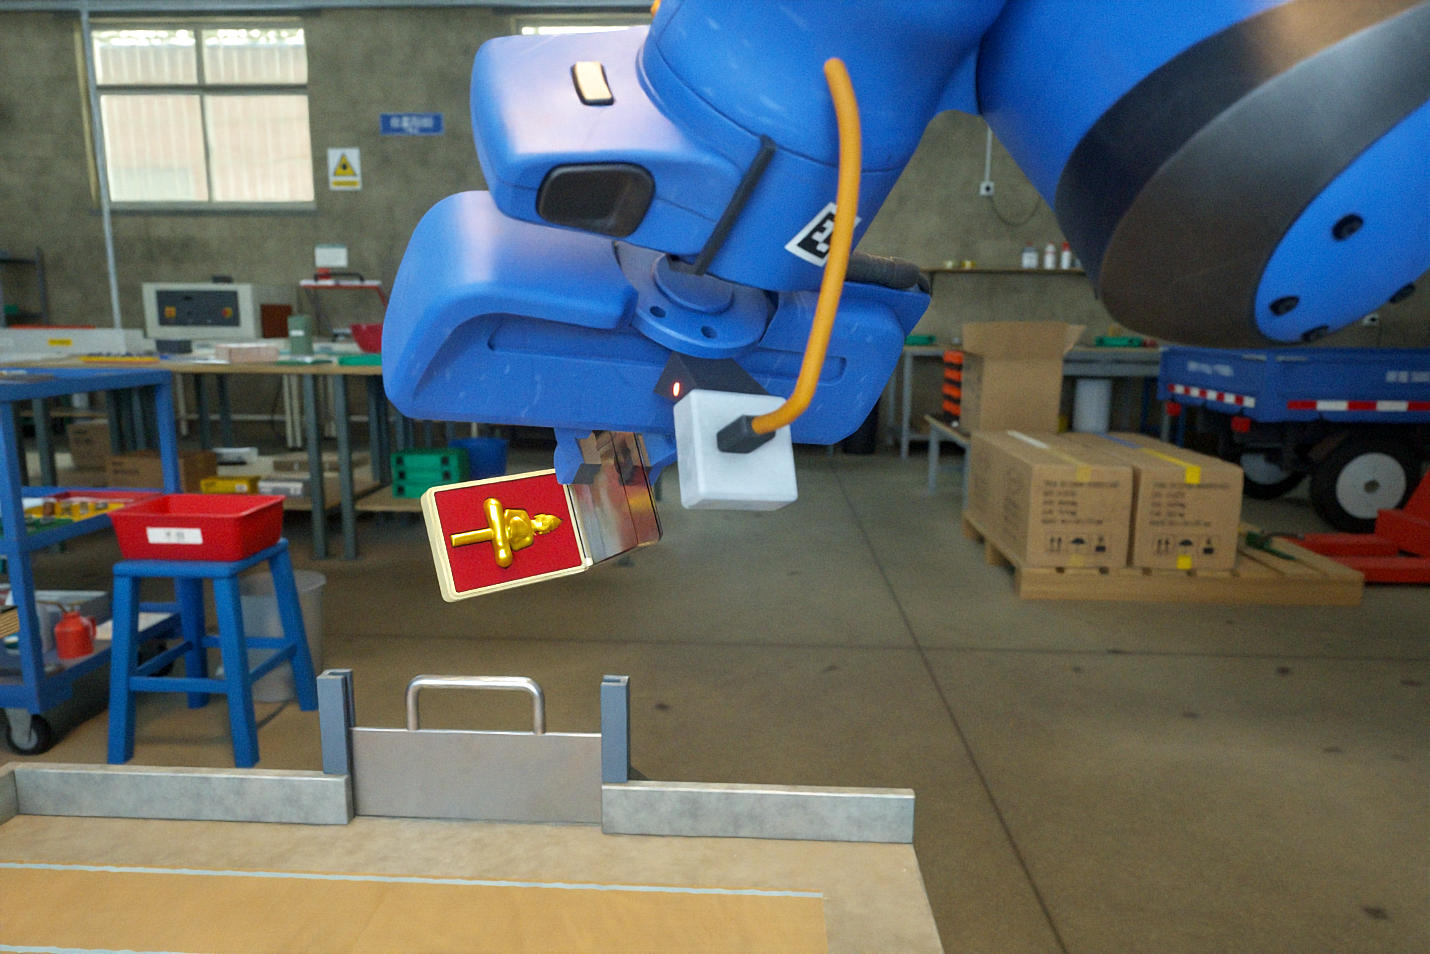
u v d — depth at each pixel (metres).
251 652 2.379
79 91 7.106
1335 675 2.642
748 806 0.700
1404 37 0.184
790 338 0.345
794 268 0.281
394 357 0.310
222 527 2.036
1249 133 0.195
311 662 2.360
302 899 0.627
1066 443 3.823
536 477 0.440
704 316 0.326
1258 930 1.543
